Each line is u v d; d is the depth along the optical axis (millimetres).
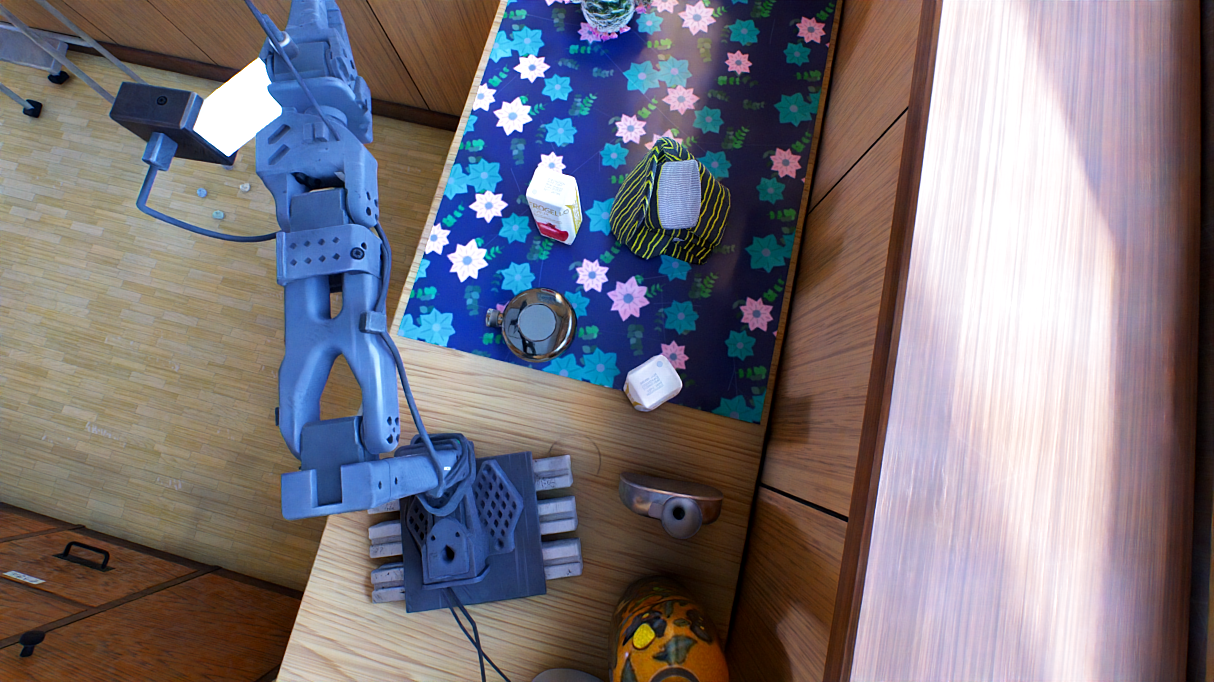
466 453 396
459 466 373
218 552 1219
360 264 284
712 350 559
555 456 541
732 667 483
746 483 534
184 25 1243
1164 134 297
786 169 600
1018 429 265
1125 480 260
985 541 255
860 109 501
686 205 527
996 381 270
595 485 535
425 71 1195
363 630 509
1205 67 306
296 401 277
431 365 561
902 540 255
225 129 283
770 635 414
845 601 259
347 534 527
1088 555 253
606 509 530
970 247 285
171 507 1240
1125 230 286
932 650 245
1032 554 253
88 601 931
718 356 558
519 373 558
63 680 726
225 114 276
